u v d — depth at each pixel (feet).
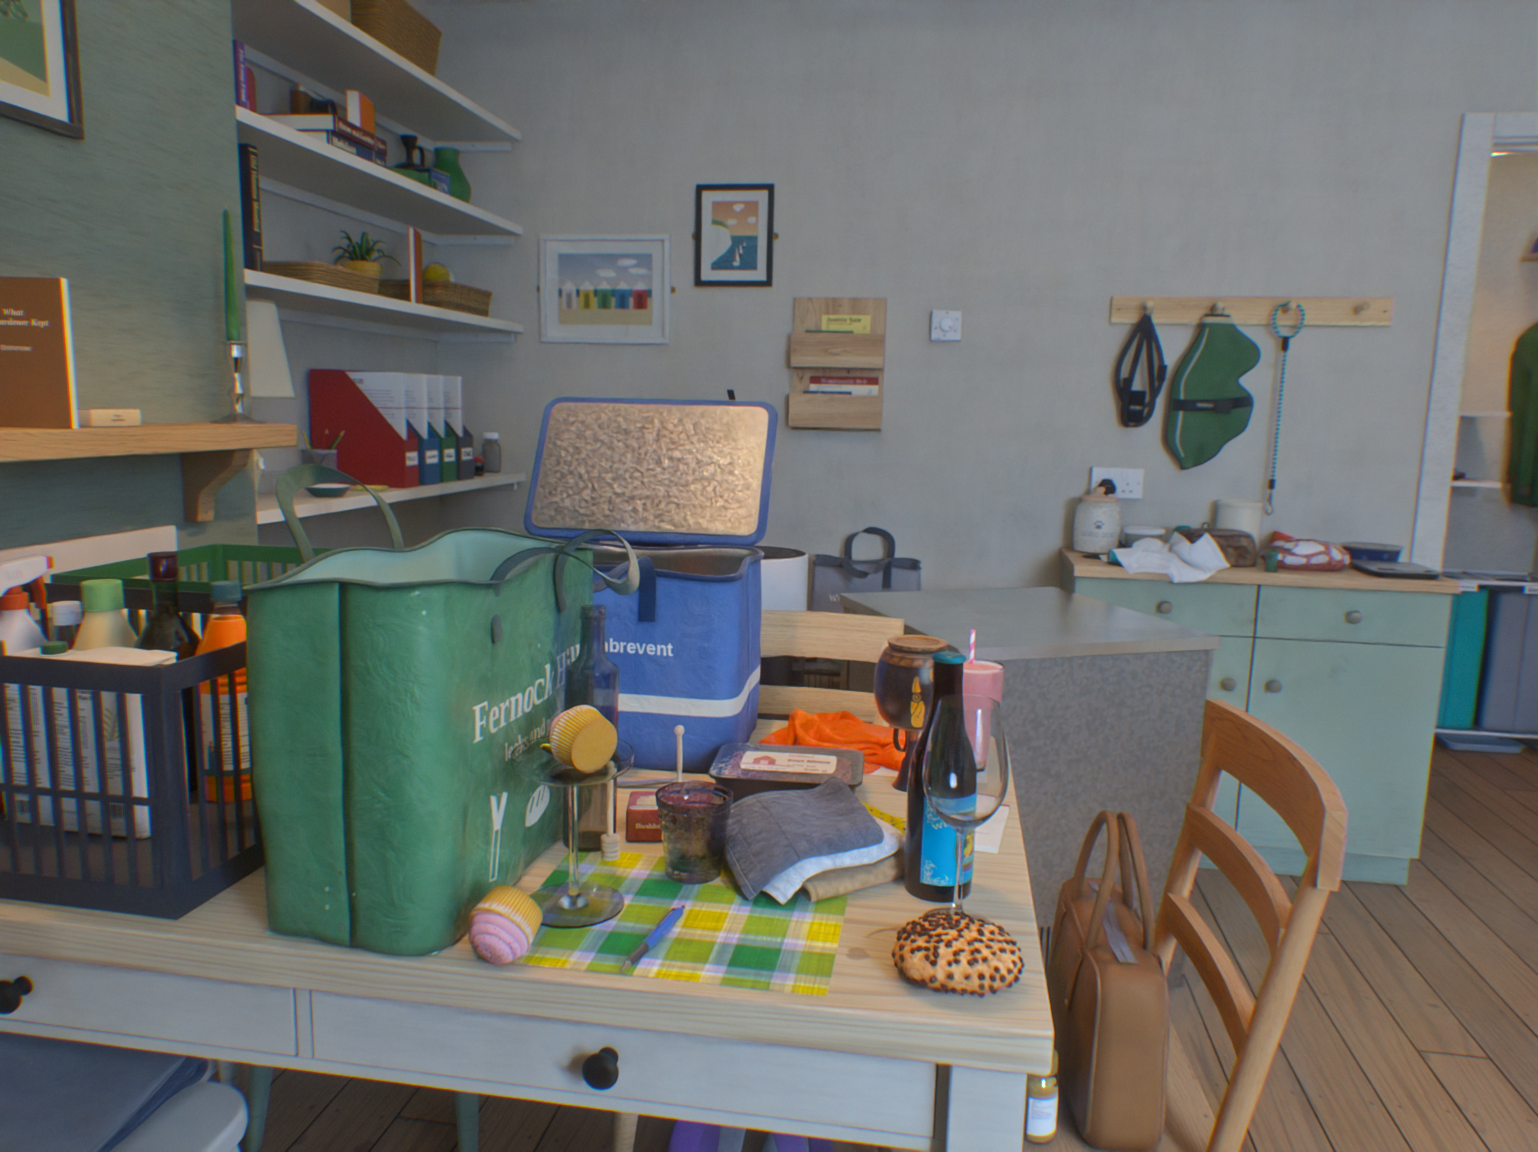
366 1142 6.163
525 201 11.357
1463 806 11.945
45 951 3.478
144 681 3.375
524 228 11.402
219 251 6.503
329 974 3.316
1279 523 10.619
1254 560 9.793
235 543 6.782
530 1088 3.412
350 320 9.937
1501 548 14.537
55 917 3.489
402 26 8.983
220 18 6.412
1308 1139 6.372
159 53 5.944
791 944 3.415
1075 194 10.468
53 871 3.776
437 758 3.211
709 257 11.112
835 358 10.872
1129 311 10.496
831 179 10.818
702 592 4.852
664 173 11.078
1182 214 10.339
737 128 10.892
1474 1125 6.533
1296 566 9.666
